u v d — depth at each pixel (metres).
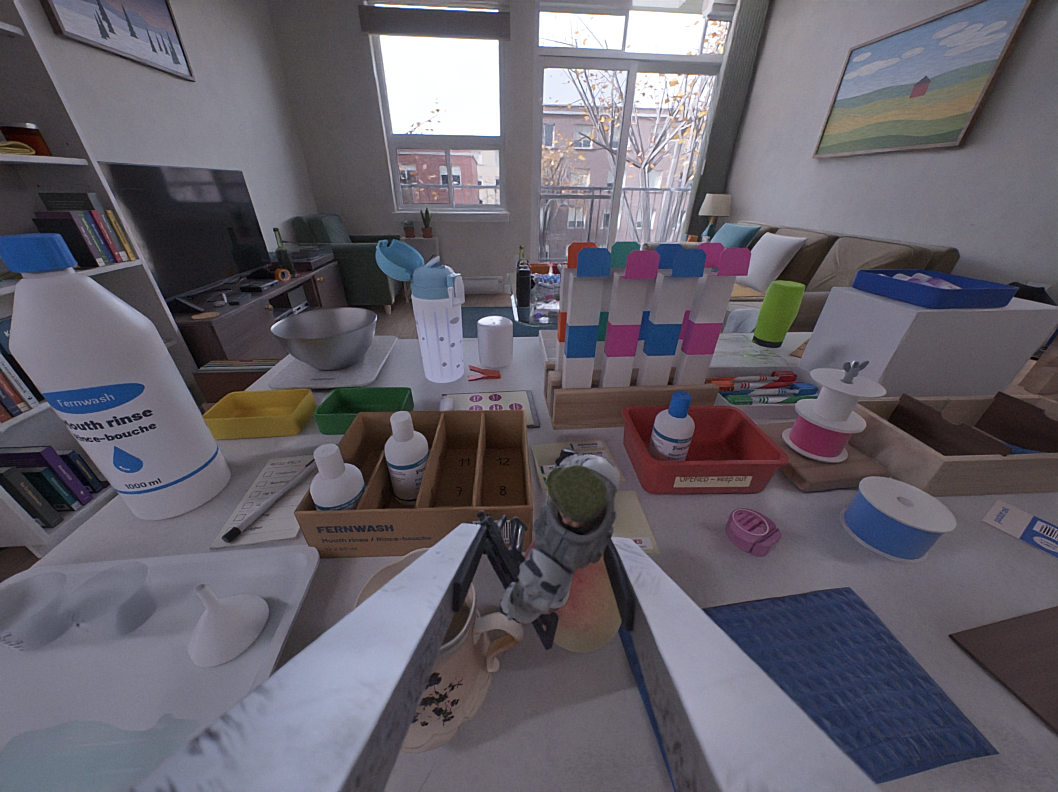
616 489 0.094
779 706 0.051
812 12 2.518
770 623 0.279
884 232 2.098
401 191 3.466
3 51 1.081
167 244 1.617
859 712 0.231
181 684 0.240
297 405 0.538
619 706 0.236
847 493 0.405
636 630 0.077
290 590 0.298
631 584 0.083
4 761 0.206
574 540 0.078
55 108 1.155
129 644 0.261
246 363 1.611
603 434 0.498
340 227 3.175
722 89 3.104
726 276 0.432
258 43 2.602
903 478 0.414
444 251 3.688
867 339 0.521
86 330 0.280
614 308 0.439
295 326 0.641
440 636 0.073
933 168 1.854
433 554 0.092
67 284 0.276
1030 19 1.500
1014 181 1.564
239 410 0.528
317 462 0.294
